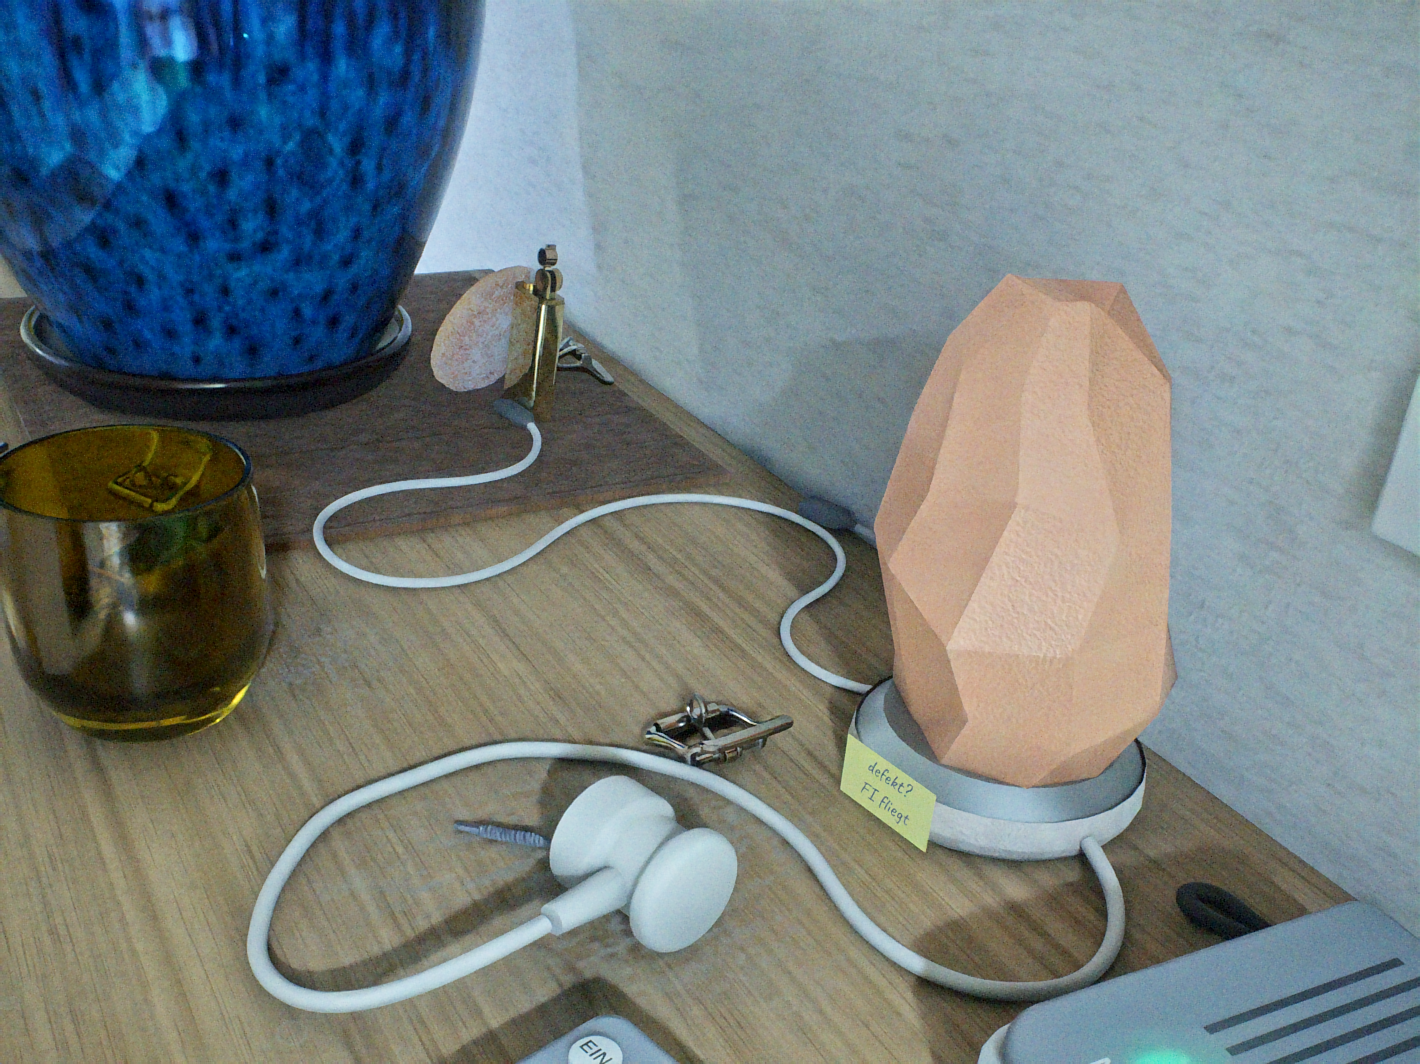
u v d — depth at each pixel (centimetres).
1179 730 53.2
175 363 67.0
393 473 66.5
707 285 76.1
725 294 74.7
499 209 97.6
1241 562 49.2
